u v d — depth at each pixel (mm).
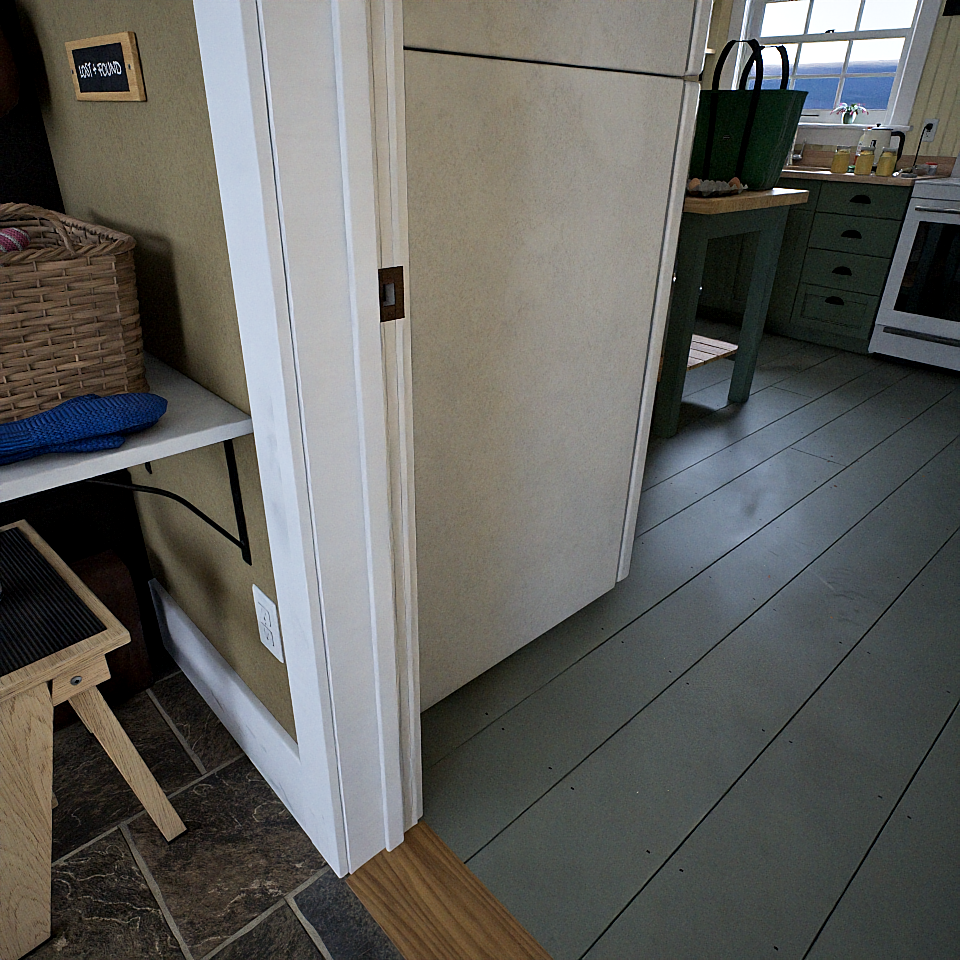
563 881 1143
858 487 2432
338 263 729
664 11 1178
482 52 959
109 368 866
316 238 701
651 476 2470
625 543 1767
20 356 792
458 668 1446
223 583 1177
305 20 620
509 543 1414
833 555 2039
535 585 1539
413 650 1056
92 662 946
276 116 632
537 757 1366
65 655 907
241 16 590
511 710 1473
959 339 3436
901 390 3353
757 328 2982
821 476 2501
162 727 1411
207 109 716
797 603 1828
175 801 1261
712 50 4438
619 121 1197
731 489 2395
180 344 982
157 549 1449
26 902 993
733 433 2834
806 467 2565
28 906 997
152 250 952
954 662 1639
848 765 1366
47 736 933
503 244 1111
